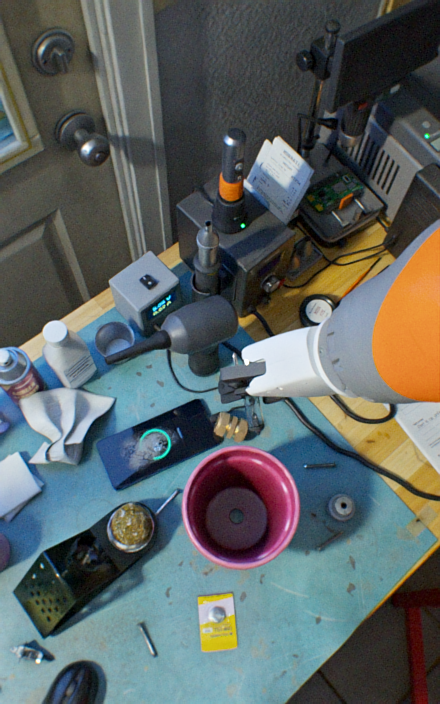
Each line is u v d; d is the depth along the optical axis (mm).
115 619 774
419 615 1416
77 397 874
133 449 854
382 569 813
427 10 711
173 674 752
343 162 1065
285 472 734
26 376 798
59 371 826
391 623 1531
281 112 1264
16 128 857
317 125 1413
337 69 699
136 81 903
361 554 820
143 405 891
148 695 742
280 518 771
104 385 901
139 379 907
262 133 1276
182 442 862
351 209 1003
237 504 828
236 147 707
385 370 430
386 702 1459
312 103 915
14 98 816
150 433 865
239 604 788
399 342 403
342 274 1001
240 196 795
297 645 771
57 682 720
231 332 794
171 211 1263
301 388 538
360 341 442
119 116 952
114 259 1311
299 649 770
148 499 837
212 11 918
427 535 834
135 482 836
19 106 832
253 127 1235
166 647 764
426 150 878
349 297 473
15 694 736
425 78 969
